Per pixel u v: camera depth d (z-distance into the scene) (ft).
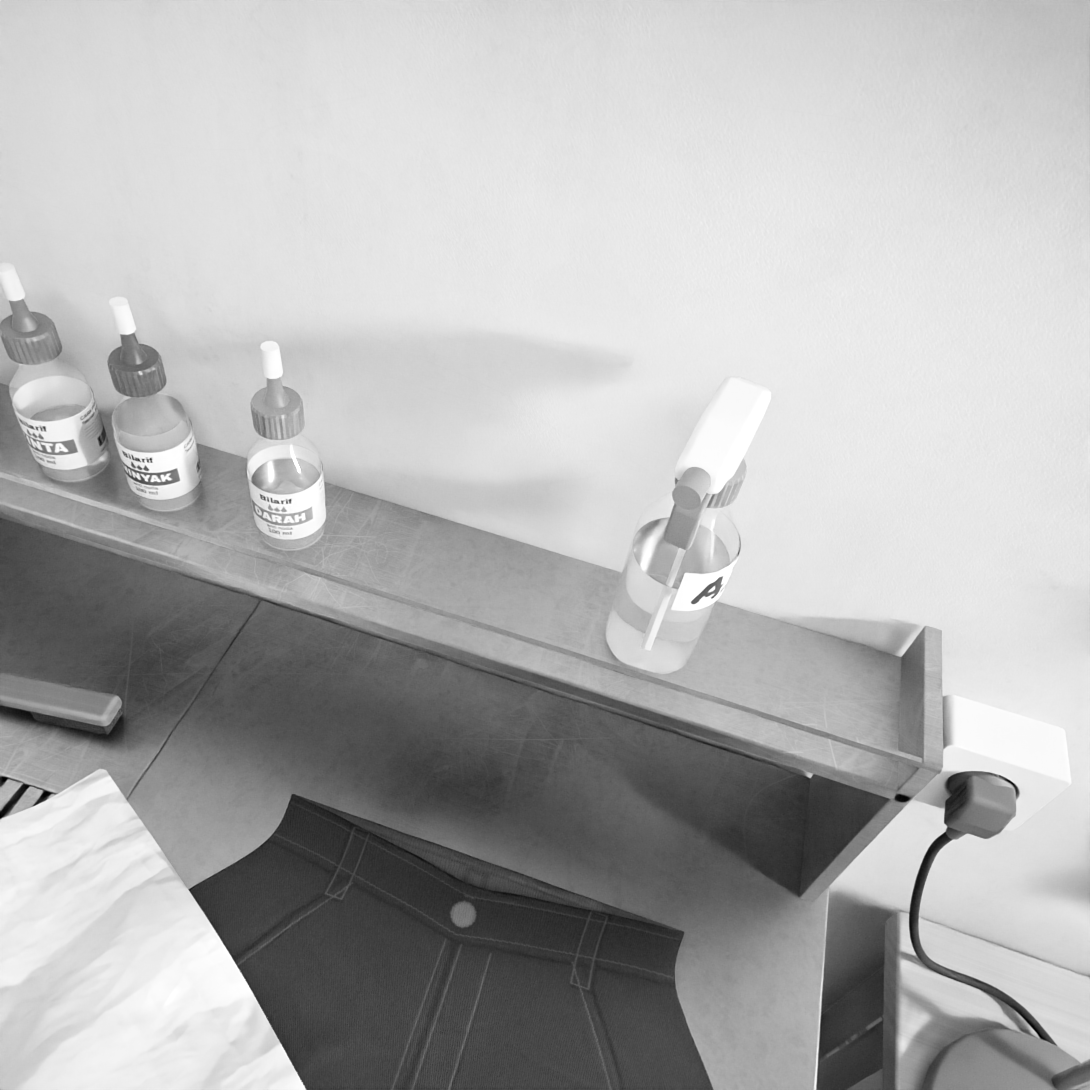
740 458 1.397
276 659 2.316
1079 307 1.296
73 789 2.035
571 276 1.486
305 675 2.295
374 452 1.919
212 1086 1.687
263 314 1.739
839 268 1.350
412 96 1.356
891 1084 2.172
